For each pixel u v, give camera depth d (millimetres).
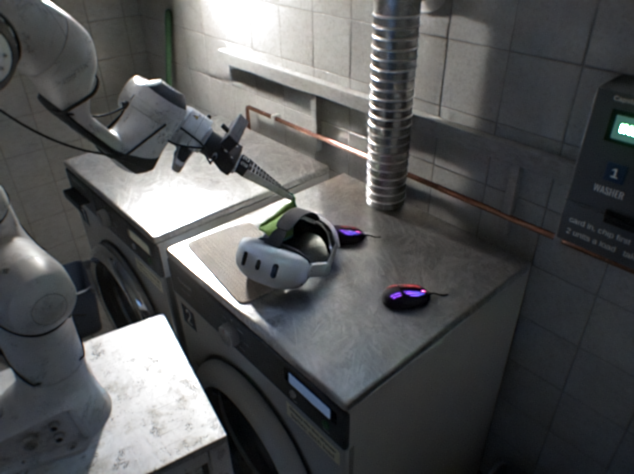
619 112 852
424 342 946
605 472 1293
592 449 1294
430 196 1380
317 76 1535
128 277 1467
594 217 953
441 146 1289
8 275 717
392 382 914
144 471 885
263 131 1861
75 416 896
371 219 1303
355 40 1369
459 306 1026
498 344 1220
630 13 882
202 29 1909
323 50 1474
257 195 1417
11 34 640
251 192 1428
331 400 869
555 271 1181
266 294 1063
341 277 1108
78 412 902
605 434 1248
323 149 1643
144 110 955
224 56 1800
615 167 888
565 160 1042
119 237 1455
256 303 1040
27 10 692
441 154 1299
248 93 1841
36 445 880
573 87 998
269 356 982
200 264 1152
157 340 1145
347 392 852
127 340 1147
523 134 1113
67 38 745
